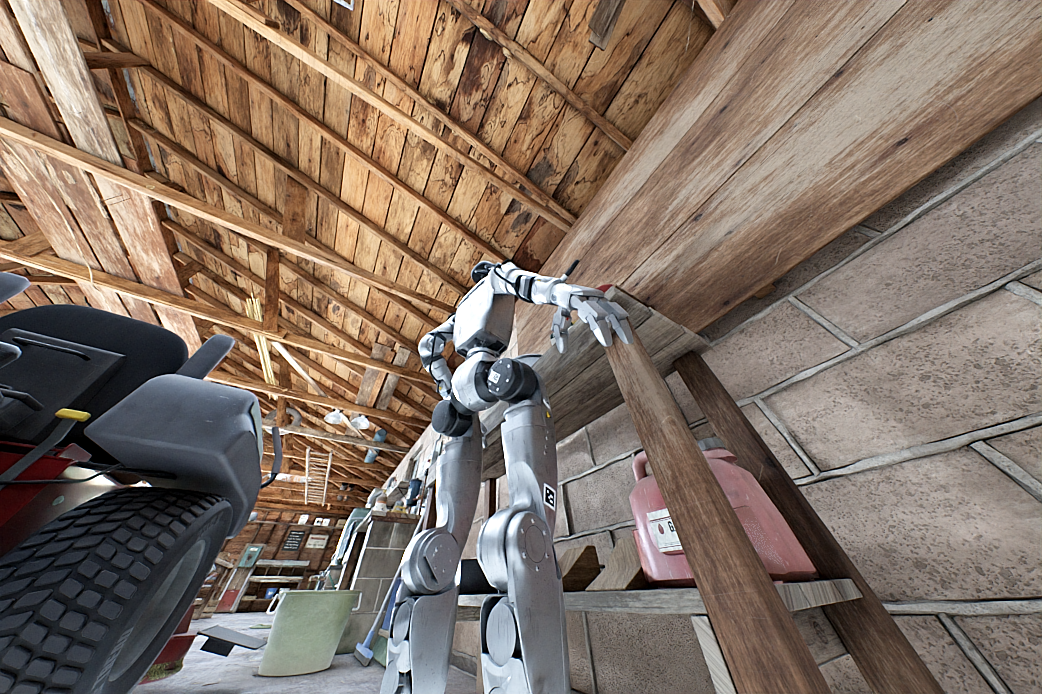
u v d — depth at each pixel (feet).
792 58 2.774
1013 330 1.322
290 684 3.740
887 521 1.456
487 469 4.600
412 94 6.134
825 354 1.921
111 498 2.357
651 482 1.757
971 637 1.148
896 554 1.395
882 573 1.410
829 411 1.807
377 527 7.405
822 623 1.237
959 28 1.734
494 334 2.387
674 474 1.194
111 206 6.144
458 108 6.386
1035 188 1.393
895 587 1.362
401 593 1.447
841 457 1.687
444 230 8.261
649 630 2.256
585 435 3.727
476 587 2.633
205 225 11.142
